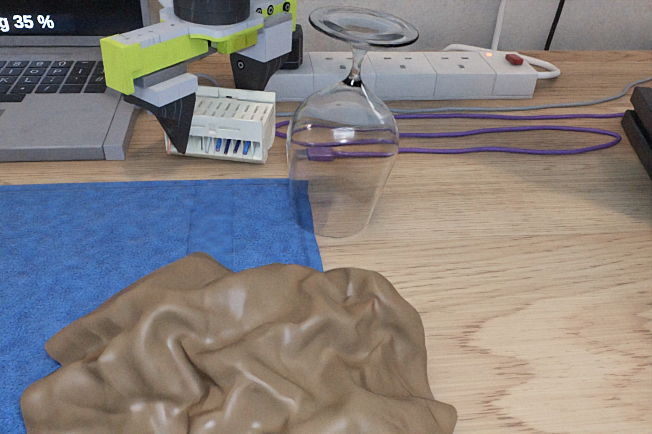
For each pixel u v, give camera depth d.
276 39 0.480
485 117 0.569
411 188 0.465
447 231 0.421
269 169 0.478
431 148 0.518
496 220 0.435
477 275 0.384
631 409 0.305
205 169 0.474
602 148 0.530
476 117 0.568
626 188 0.479
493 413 0.299
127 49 0.369
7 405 0.286
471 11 0.724
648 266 0.400
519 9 0.730
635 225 0.438
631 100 0.553
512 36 0.750
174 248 0.386
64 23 0.620
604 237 0.424
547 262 0.398
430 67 0.593
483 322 0.351
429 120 0.562
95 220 0.407
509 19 0.736
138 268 0.369
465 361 0.326
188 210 0.421
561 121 0.573
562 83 0.649
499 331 0.345
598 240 0.421
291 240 0.399
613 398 0.310
